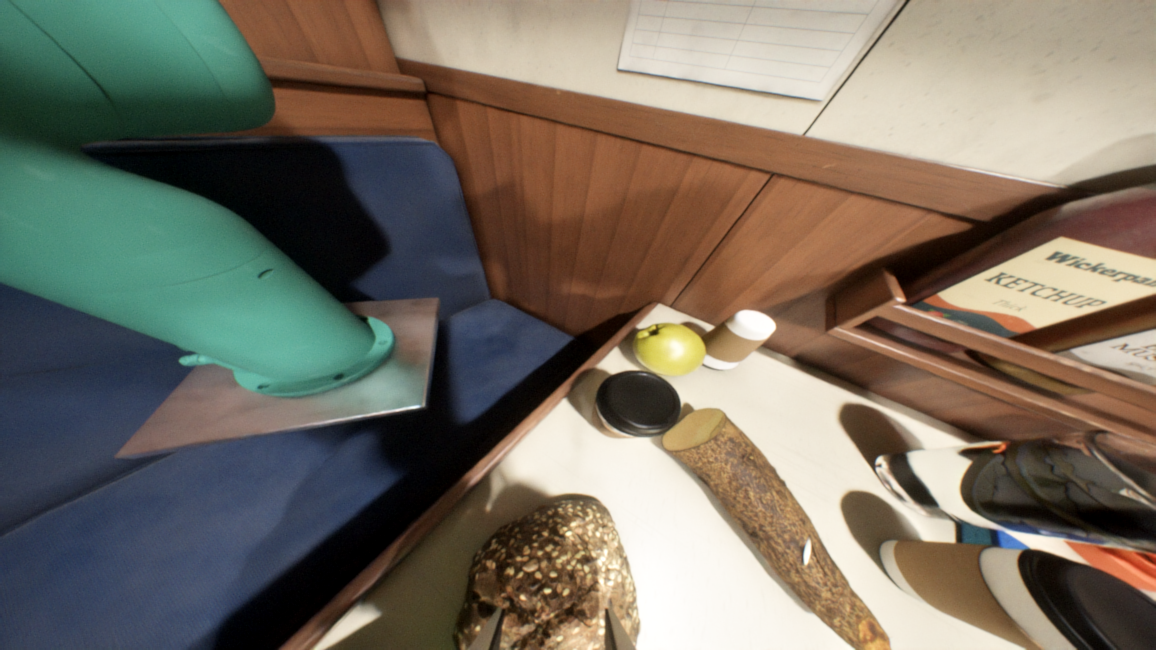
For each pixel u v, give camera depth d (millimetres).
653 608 174
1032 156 170
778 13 179
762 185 254
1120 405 214
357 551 331
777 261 297
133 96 107
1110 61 139
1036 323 184
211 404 218
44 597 273
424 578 170
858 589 196
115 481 349
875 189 215
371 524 349
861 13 164
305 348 208
